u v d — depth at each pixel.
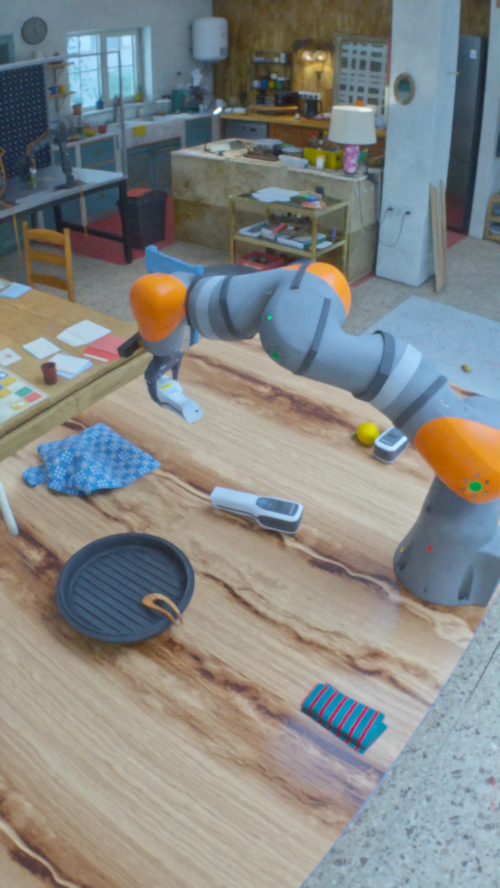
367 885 1.374
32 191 4.147
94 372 2.043
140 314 1.314
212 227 4.920
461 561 1.236
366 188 4.147
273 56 6.336
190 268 2.448
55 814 0.896
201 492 1.578
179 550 1.332
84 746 1.013
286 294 1.063
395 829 1.514
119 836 0.875
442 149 3.964
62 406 1.938
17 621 1.235
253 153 4.464
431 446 1.081
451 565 1.245
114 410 1.867
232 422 1.820
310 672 1.161
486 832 1.477
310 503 1.549
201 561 1.393
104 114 5.932
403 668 1.163
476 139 5.113
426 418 1.073
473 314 4.141
